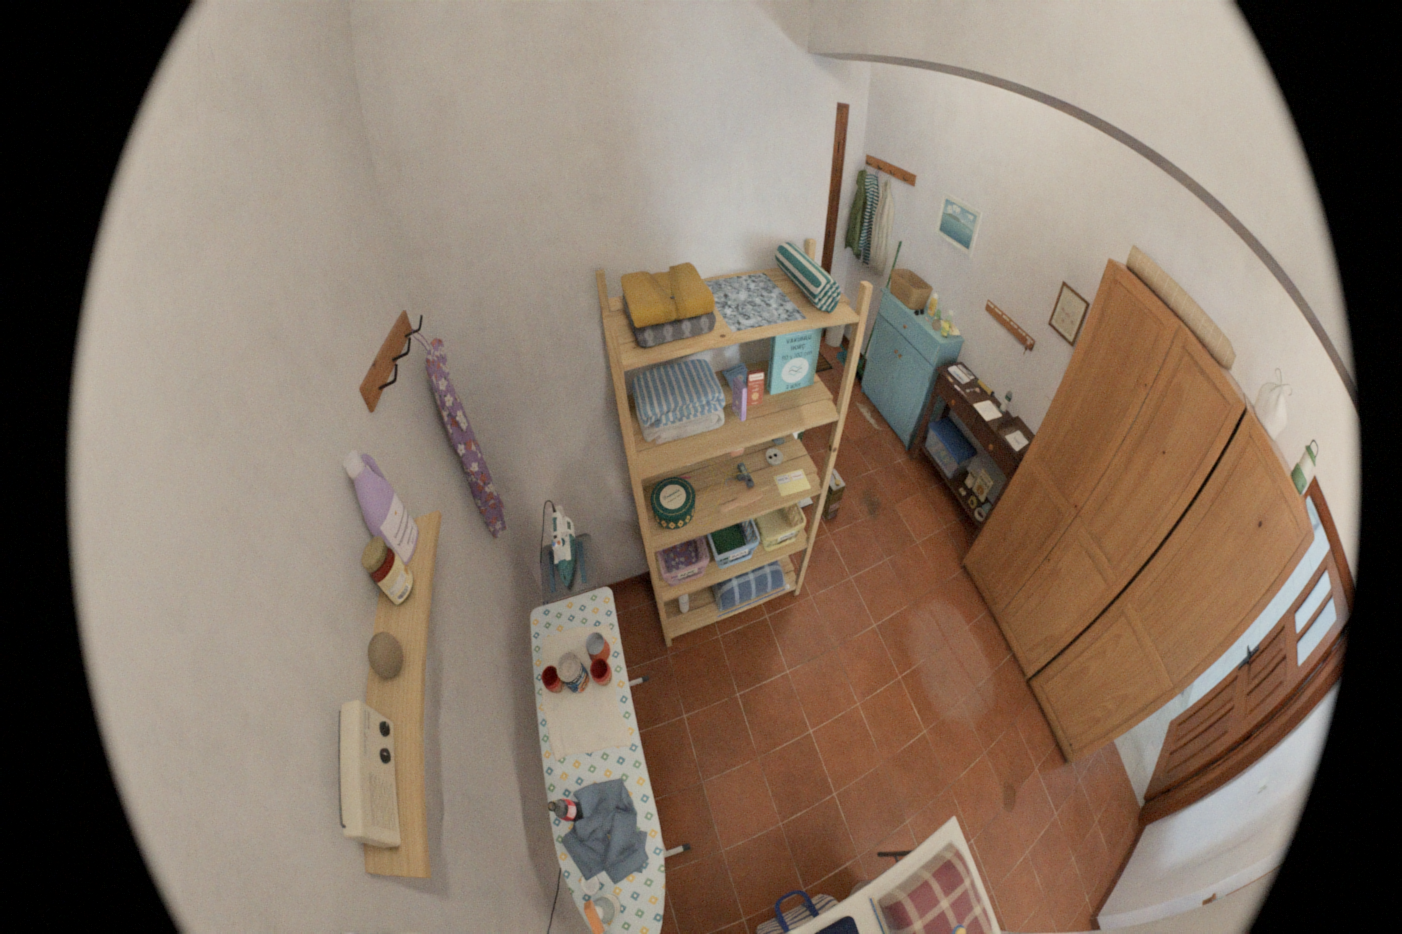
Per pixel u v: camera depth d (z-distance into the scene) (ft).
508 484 5.494
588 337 4.653
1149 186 2.740
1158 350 2.835
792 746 6.181
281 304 1.324
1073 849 3.871
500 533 5.155
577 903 2.654
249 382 1.062
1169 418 2.831
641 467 4.486
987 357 7.928
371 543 2.030
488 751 3.336
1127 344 3.376
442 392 3.607
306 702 1.196
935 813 5.150
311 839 0.831
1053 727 5.513
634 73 2.987
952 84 6.137
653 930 2.558
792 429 4.862
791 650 7.279
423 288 3.404
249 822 0.471
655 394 4.539
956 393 8.062
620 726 3.794
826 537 8.851
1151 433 3.196
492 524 4.965
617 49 2.775
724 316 4.031
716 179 3.991
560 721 3.782
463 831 2.332
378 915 1.016
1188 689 4.630
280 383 1.358
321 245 1.719
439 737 2.540
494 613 4.621
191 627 0.482
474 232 3.341
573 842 2.978
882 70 7.973
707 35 2.925
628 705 3.940
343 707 1.383
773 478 6.081
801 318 4.028
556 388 4.899
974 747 5.738
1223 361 1.846
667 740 6.281
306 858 0.732
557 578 4.911
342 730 1.305
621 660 4.253
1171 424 2.807
